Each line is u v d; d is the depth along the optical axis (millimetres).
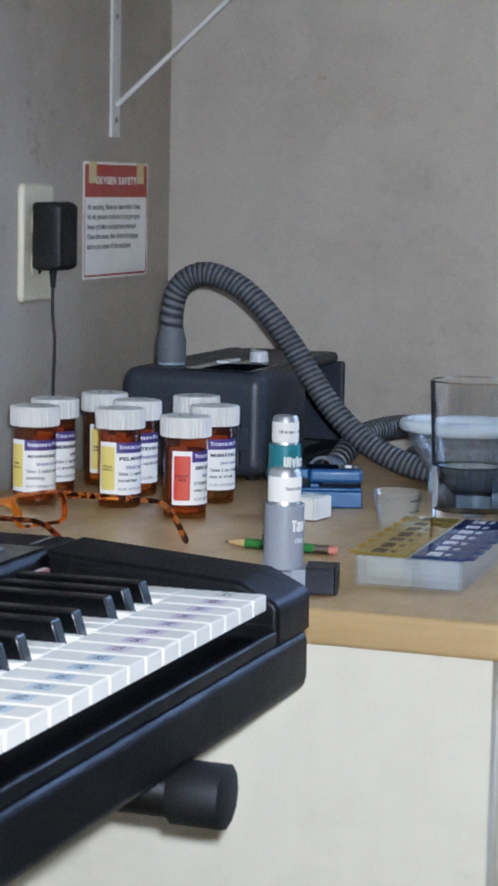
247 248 2375
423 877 1437
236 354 2237
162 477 2055
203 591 1259
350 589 1503
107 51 2216
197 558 1316
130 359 2322
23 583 1222
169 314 2085
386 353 2333
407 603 1457
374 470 2136
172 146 2392
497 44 2257
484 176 2276
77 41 2145
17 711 965
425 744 1427
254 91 2353
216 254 2388
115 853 1513
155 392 2056
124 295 2296
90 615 1182
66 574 1248
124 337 2302
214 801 1124
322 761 1453
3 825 918
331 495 1881
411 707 1427
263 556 1488
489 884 1434
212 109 2372
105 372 2260
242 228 2374
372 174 2318
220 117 2369
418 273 2312
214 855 1487
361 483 2041
